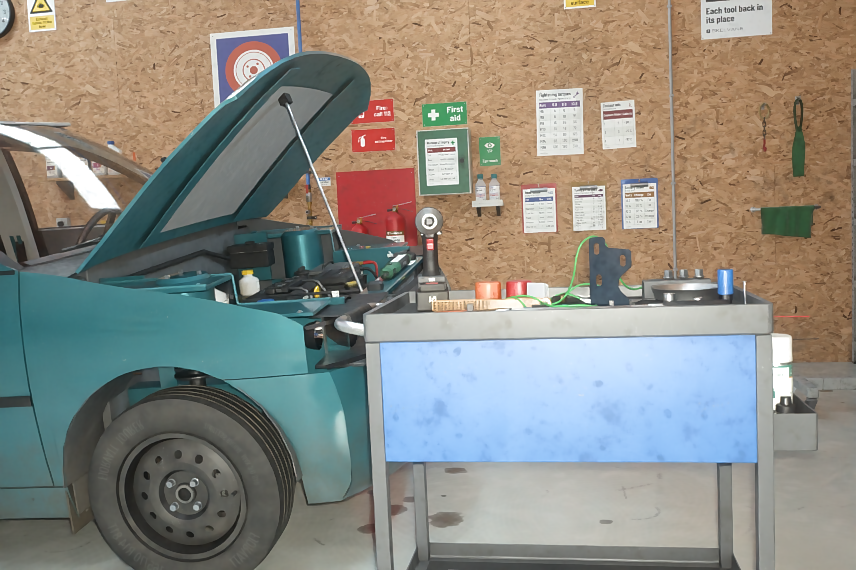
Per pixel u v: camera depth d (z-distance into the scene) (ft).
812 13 16.987
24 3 19.763
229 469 7.813
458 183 17.977
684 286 6.248
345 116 11.759
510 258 18.431
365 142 18.720
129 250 8.629
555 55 17.886
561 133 18.003
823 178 17.233
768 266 17.564
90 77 19.659
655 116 17.664
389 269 9.318
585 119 17.904
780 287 17.562
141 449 7.826
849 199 17.188
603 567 6.839
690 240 17.774
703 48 17.387
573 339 5.381
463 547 7.175
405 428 5.618
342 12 18.550
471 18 18.104
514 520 9.455
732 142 17.460
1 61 19.992
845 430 12.423
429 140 17.996
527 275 18.404
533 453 5.491
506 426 5.504
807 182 17.290
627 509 9.631
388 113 18.577
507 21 17.986
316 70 9.183
